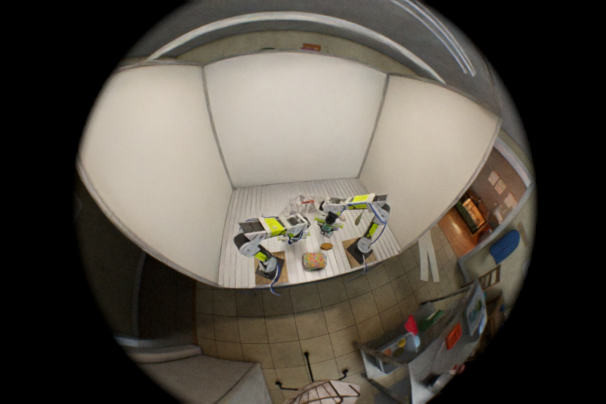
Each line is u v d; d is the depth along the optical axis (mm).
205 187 677
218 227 805
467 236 1640
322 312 1101
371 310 1083
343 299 1193
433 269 1302
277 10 270
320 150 1072
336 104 792
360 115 871
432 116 430
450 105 288
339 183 1302
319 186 1252
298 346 842
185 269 376
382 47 682
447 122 351
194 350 500
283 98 712
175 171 403
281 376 576
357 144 1076
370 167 1148
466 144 283
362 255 769
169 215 359
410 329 712
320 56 517
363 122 919
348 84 679
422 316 779
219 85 531
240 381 299
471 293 331
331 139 1009
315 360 732
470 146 263
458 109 253
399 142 748
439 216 504
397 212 875
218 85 529
